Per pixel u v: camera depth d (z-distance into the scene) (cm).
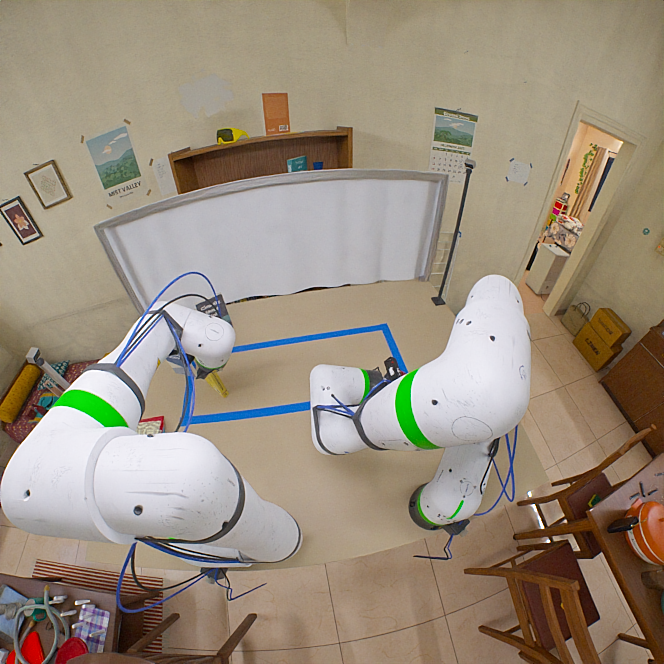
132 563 19.5
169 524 15.7
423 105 100.2
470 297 39.0
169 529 15.9
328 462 79.1
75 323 156.4
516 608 67.0
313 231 117.0
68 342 167.3
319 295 136.3
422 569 113.0
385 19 65.2
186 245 107.1
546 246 250.3
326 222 113.9
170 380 101.1
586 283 218.3
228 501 20.0
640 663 51.1
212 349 55.4
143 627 76.0
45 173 79.9
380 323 121.2
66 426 19.6
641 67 68.3
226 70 76.3
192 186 106.5
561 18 59.1
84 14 43.1
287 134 86.2
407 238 125.7
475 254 180.5
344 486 73.6
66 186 89.7
